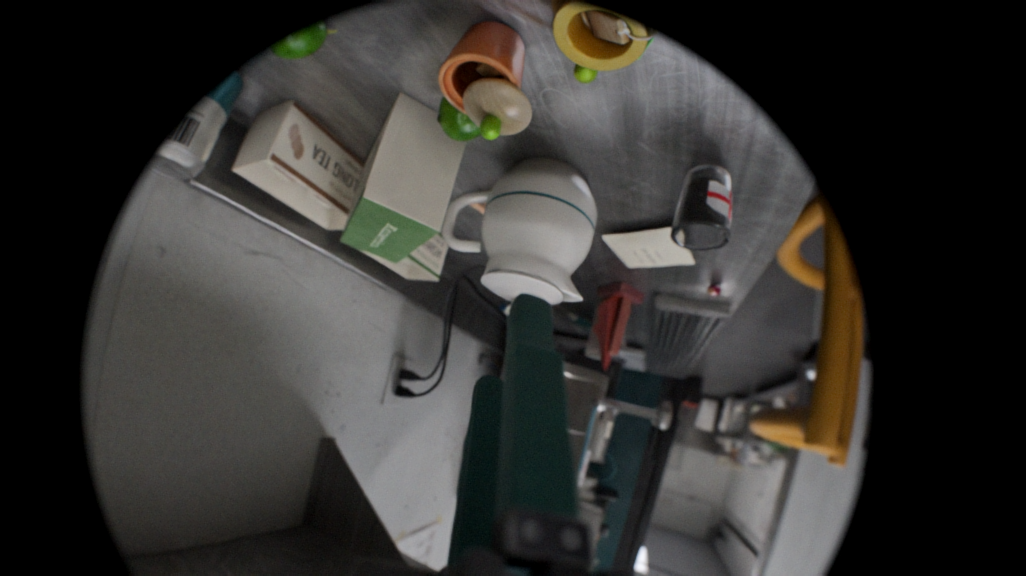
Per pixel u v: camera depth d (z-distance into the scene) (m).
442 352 0.724
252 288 0.456
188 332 0.396
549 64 0.222
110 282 0.300
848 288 0.693
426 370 0.866
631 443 1.285
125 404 0.344
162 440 0.390
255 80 0.280
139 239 0.319
